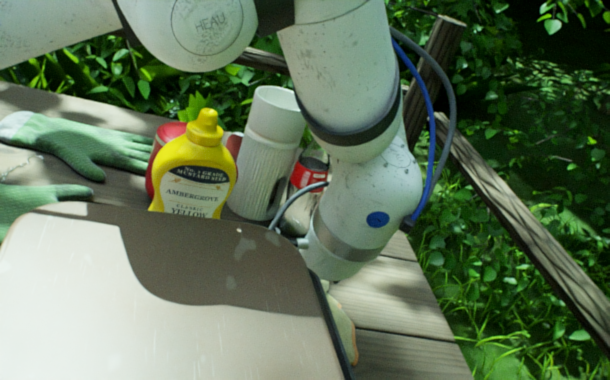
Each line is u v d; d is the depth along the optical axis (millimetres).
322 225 502
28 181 701
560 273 658
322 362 295
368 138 396
